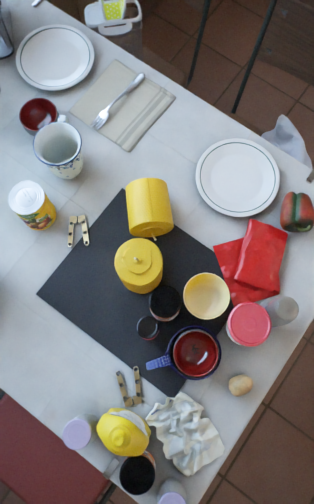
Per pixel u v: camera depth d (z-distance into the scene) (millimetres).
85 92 1047
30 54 1067
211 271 927
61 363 876
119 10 1198
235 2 2065
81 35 1074
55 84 1039
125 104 1039
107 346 882
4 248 941
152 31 2013
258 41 1180
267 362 880
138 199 872
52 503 1068
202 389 865
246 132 1023
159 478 820
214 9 2053
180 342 851
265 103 1913
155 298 829
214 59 1975
